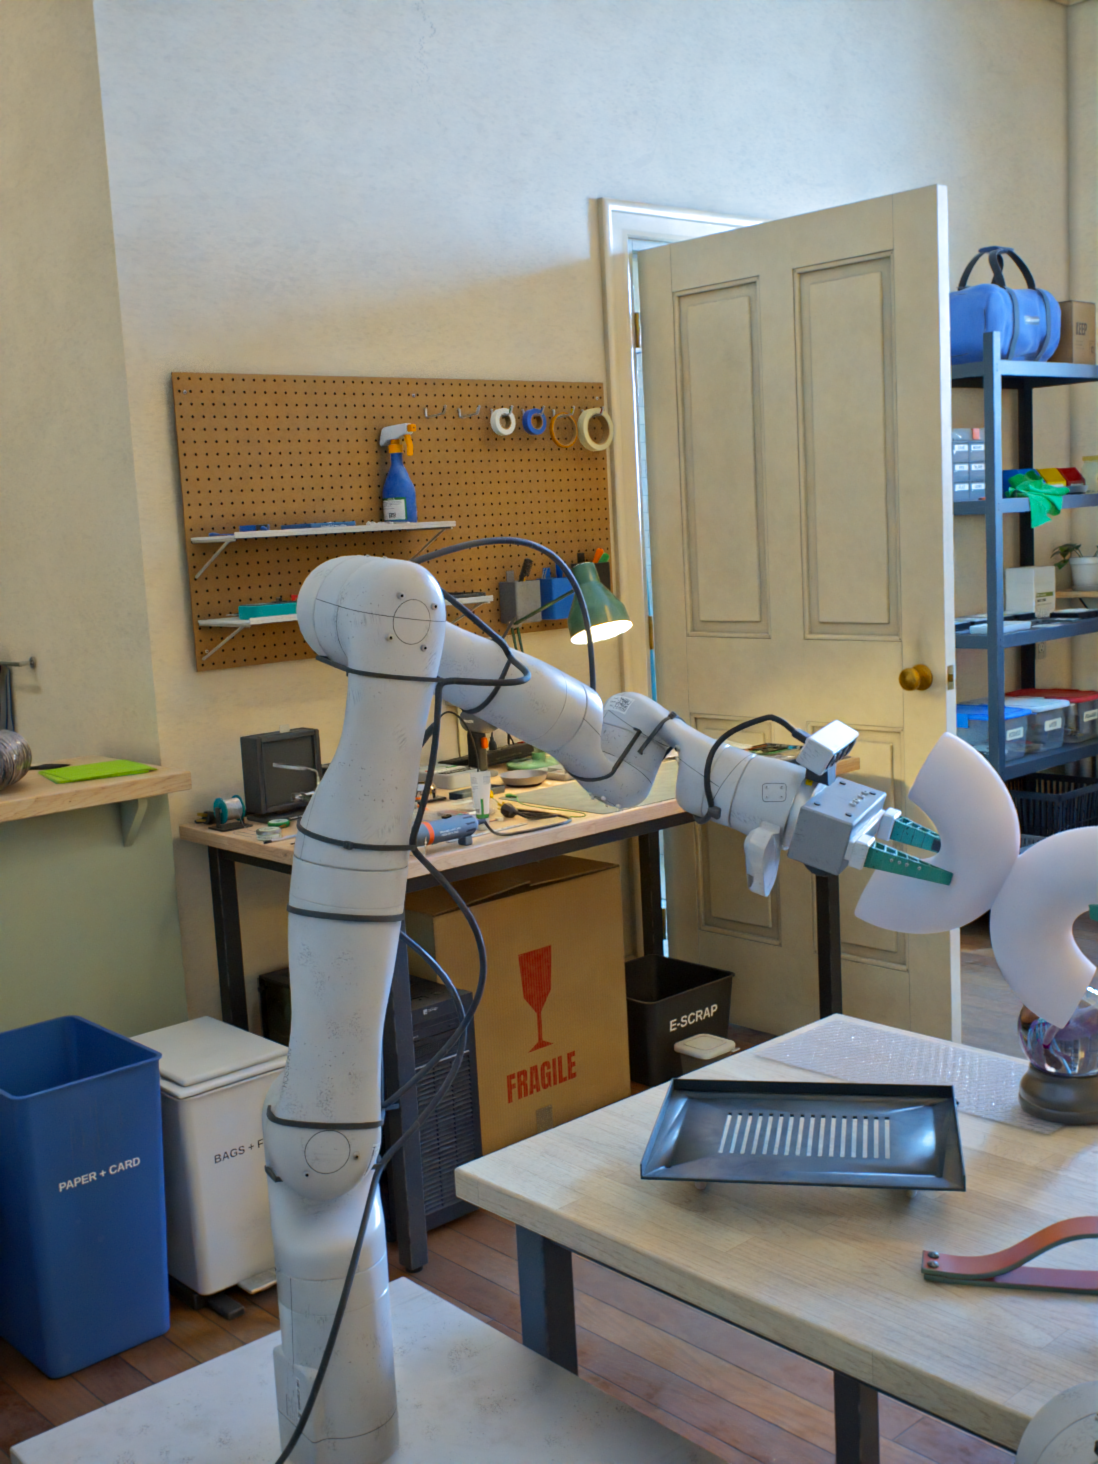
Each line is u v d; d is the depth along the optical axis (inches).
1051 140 208.72
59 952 119.00
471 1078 119.72
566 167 151.16
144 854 123.24
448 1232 119.16
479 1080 131.64
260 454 129.52
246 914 132.68
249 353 129.16
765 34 169.09
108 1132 101.57
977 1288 48.70
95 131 120.41
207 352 126.55
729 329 150.81
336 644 47.21
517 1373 55.65
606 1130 62.83
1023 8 202.10
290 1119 47.92
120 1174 102.48
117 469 125.10
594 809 122.93
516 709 51.78
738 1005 161.64
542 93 148.48
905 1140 56.32
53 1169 99.21
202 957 130.09
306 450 132.51
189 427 124.97
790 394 146.29
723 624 156.78
